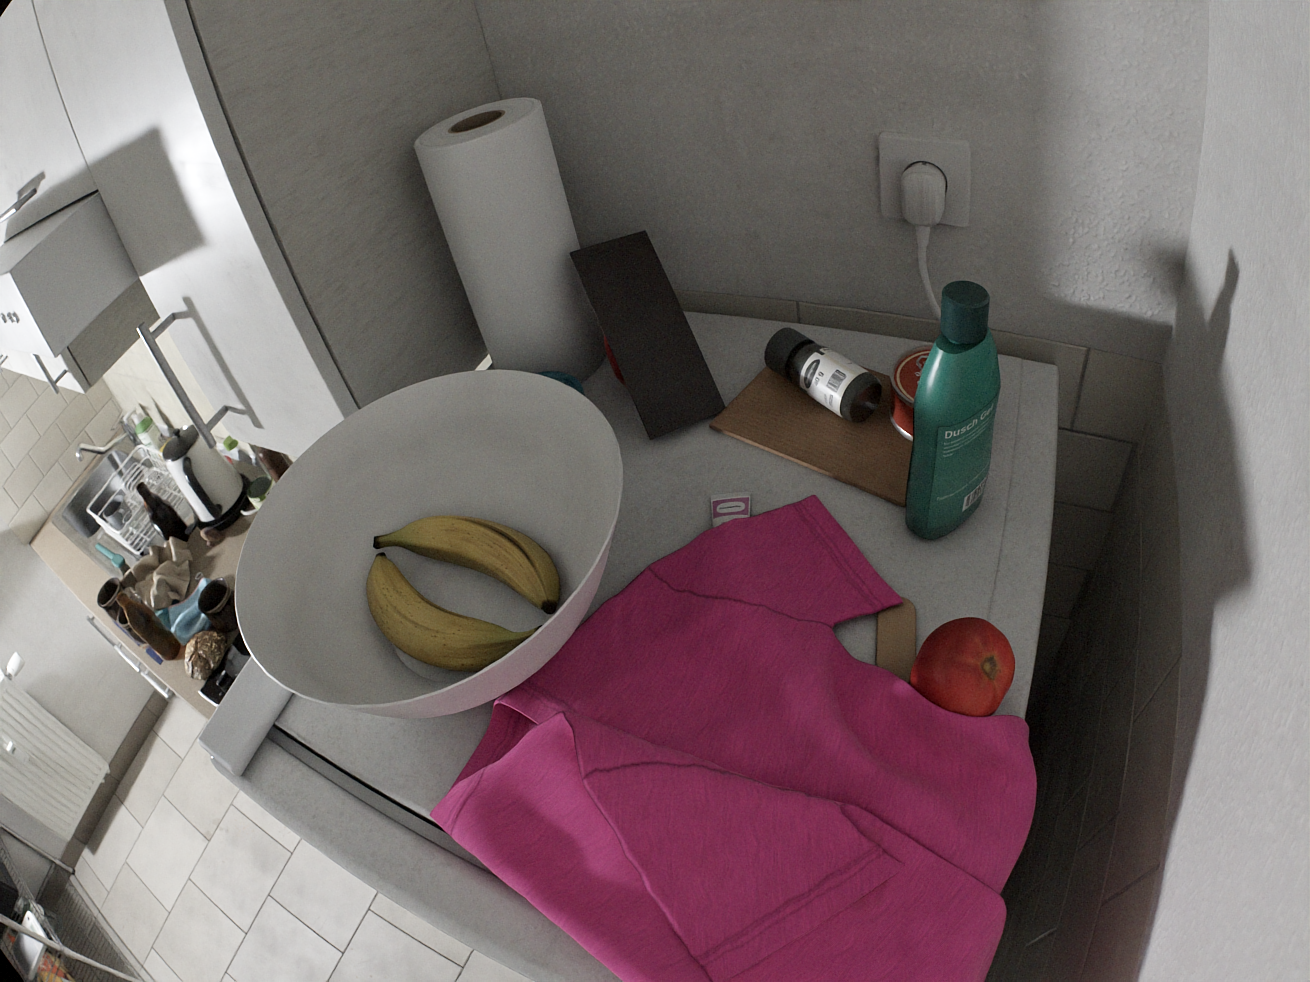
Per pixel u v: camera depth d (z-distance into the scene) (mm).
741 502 554
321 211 520
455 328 706
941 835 347
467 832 393
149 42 350
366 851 409
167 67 365
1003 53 460
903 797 360
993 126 511
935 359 408
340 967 1560
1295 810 175
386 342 624
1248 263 335
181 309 598
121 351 1061
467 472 577
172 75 369
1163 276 523
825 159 604
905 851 346
